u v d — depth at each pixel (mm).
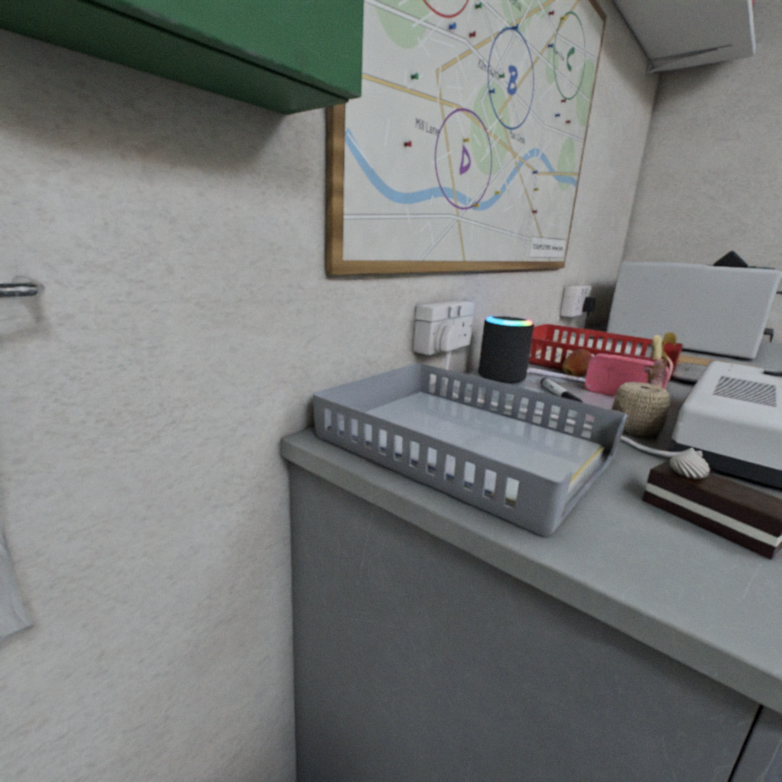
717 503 450
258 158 506
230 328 530
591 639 403
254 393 579
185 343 492
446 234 796
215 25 326
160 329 468
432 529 479
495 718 499
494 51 775
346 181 591
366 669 639
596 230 1477
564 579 391
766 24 1411
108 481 464
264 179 518
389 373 738
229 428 563
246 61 369
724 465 572
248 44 347
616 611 367
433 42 655
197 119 447
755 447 547
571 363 972
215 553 592
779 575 401
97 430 444
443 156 736
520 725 478
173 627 569
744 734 339
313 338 635
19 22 314
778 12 1389
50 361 400
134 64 383
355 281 672
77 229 392
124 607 511
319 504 626
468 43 716
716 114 1532
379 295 721
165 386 487
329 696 721
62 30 324
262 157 510
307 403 656
